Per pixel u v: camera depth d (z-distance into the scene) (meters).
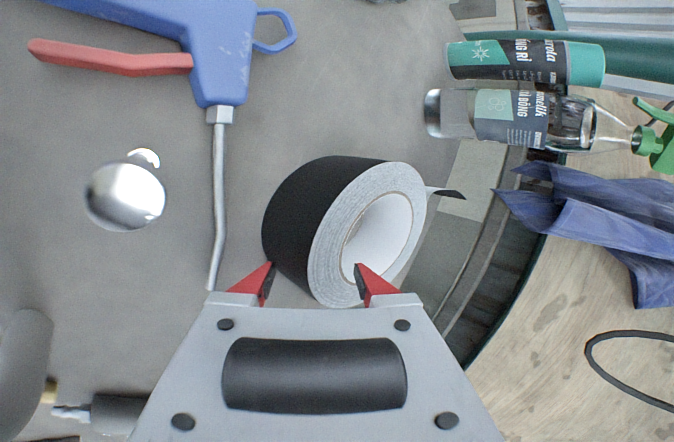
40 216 0.054
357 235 0.211
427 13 0.176
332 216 0.110
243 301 0.092
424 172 0.270
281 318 0.076
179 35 0.062
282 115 0.124
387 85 0.174
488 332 0.355
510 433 0.145
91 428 0.060
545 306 0.207
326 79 0.134
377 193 0.128
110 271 0.084
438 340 0.064
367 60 0.149
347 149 0.169
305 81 0.125
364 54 0.145
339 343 0.054
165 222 0.100
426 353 0.058
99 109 0.061
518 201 0.231
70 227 0.066
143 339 0.102
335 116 0.151
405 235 0.180
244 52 0.077
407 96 0.198
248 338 0.055
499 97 0.160
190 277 0.118
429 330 0.069
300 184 0.129
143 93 0.072
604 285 0.157
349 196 0.113
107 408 0.064
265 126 0.120
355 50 0.138
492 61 0.186
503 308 0.365
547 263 0.222
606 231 0.129
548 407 0.135
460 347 0.420
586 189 0.161
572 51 0.110
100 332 0.081
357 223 0.210
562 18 0.256
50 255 0.059
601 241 0.135
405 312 0.081
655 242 0.088
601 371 0.098
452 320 0.395
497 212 0.390
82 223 0.070
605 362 0.114
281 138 0.130
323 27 0.114
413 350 0.060
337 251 0.122
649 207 0.103
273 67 0.108
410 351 0.060
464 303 0.392
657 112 0.054
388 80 0.173
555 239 0.221
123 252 0.088
